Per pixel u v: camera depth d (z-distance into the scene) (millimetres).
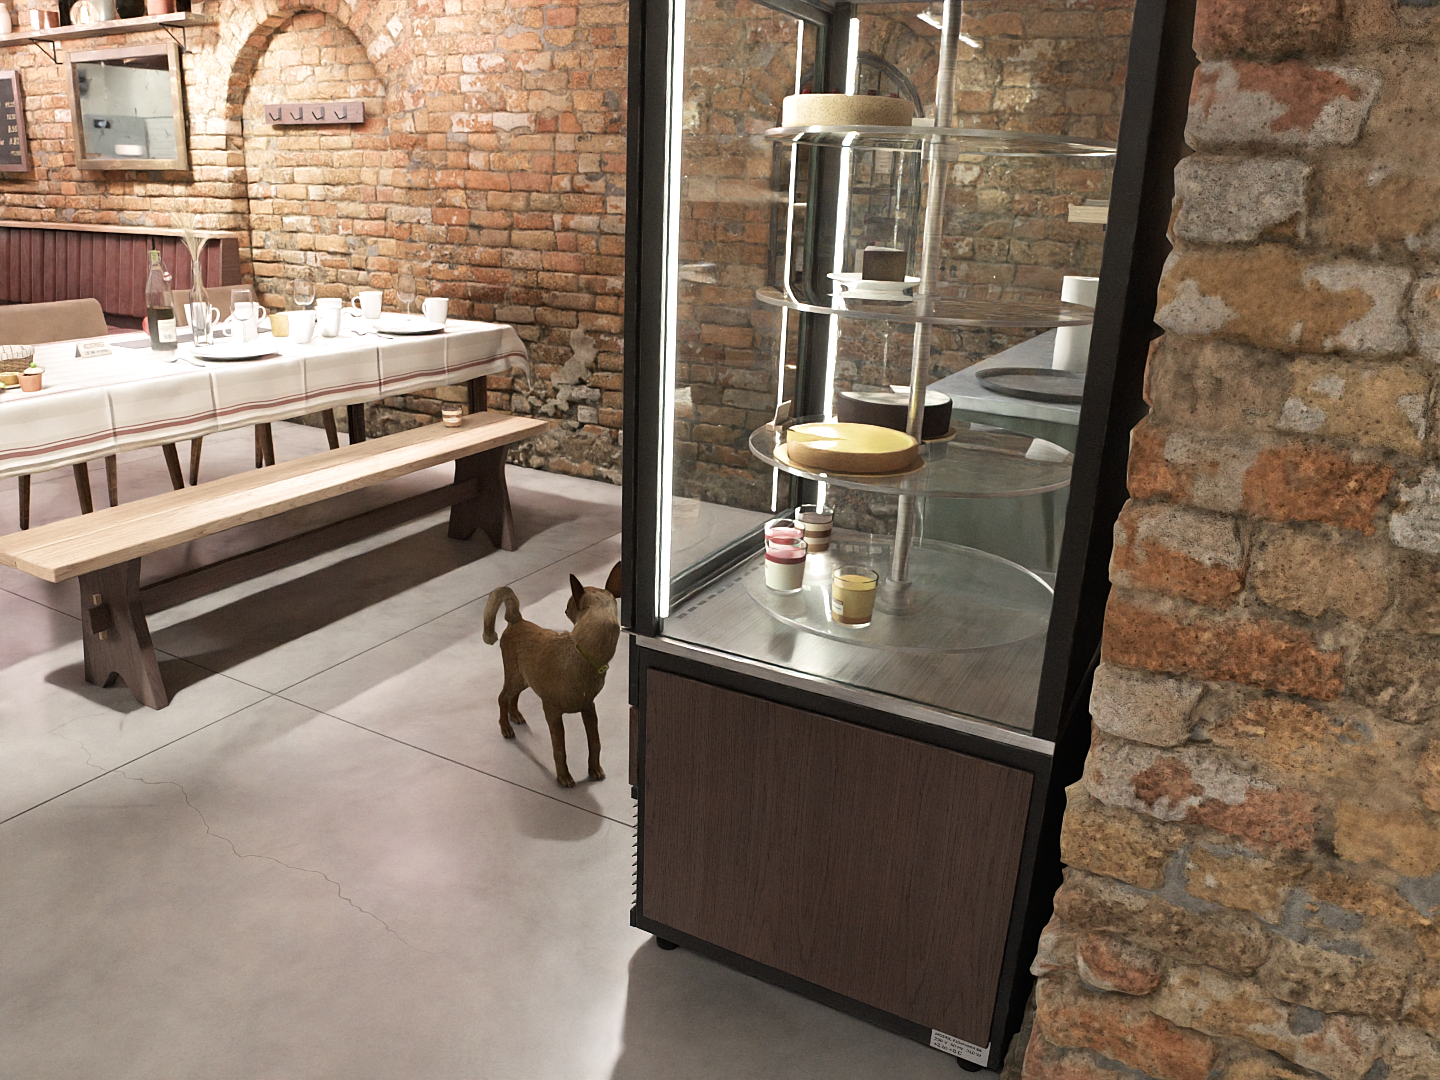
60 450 2600
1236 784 1044
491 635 2324
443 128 4699
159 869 1985
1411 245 851
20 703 2577
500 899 1959
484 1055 1596
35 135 6174
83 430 2644
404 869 2031
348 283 5397
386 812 2213
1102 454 1237
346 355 3392
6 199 6505
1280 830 1038
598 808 2266
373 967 1768
